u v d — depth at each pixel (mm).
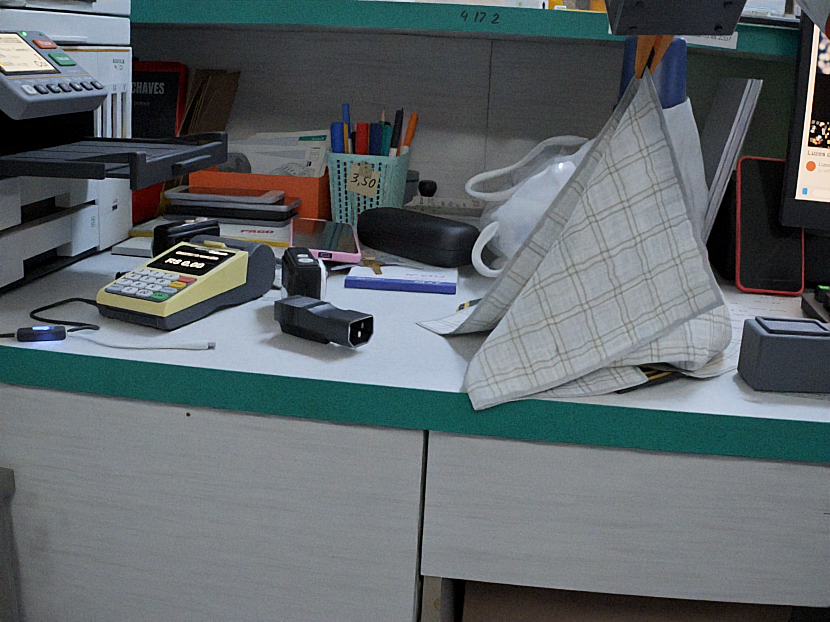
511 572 704
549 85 1332
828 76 943
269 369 687
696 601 855
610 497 678
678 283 686
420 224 1019
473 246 1013
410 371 699
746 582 681
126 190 1080
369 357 727
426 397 664
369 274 965
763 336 675
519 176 1058
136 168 751
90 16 941
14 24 796
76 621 776
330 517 713
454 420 665
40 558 764
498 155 1367
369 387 668
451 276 974
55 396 721
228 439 708
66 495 743
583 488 679
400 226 1036
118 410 716
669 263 684
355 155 1190
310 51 1365
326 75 1371
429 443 686
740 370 719
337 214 1222
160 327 759
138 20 1104
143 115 1354
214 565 739
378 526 709
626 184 672
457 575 711
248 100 1396
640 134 676
